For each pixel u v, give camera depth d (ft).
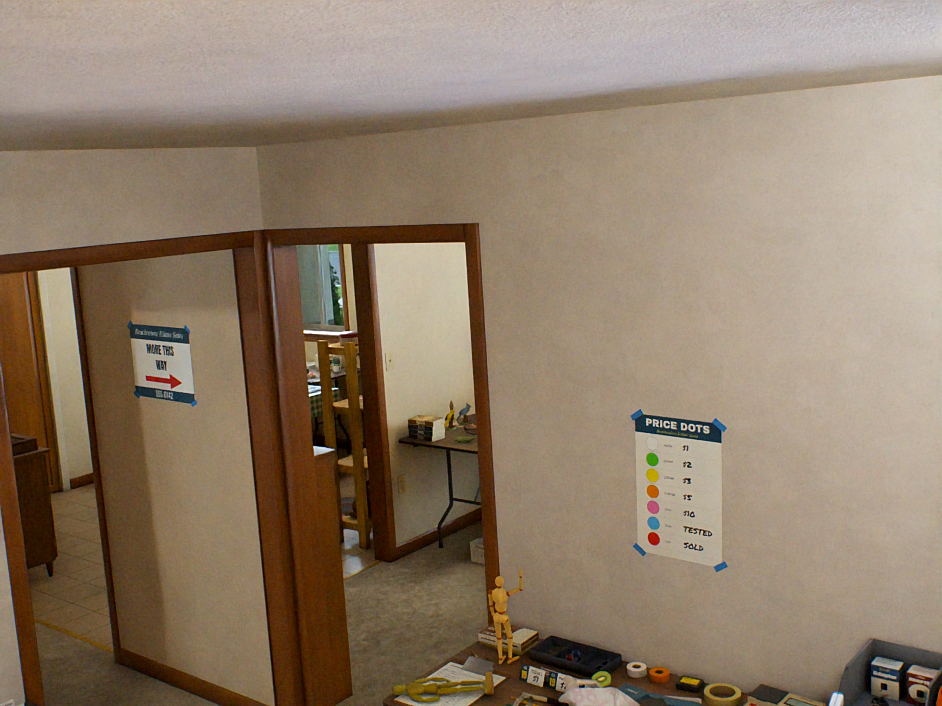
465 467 22.739
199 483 15.071
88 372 16.427
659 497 10.358
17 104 5.990
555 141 10.495
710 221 9.593
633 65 5.953
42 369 27.083
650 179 9.906
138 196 11.964
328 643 14.400
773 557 9.704
